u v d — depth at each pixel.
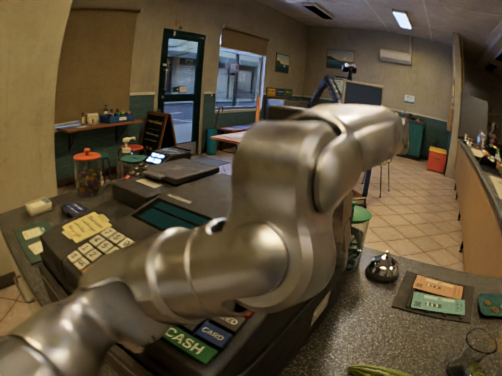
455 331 0.459
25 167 1.558
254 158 0.158
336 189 0.158
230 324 0.300
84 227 0.475
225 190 0.576
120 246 0.413
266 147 0.157
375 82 7.674
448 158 5.640
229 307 0.183
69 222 0.486
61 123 3.260
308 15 6.964
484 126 5.001
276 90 7.509
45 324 0.136
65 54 3.006
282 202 0.152
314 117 0.201
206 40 5.154
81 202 0.956
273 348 0.347
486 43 4.388
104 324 0.192
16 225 0.698
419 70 6.957
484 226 1.586
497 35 3.654
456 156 5.504
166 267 0.178
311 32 8.259
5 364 0.104
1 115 1.275
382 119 0.213
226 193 0.561
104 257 0.218
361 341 0.485
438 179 5.469
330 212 0.167
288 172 0.148
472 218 2.154
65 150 3.434
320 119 0.200
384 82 7.546
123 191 0.556
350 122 0.202
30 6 1.218
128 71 3.986
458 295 0.575
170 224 0.462
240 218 0.166
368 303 0.597
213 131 5.589
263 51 6.665
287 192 0.149
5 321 1.155
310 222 0.154
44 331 0.130
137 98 4.274
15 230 0.664
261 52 6.610
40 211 0.807
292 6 6.261
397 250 2.690
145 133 4.356
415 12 4.634
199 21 4.877
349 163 0.169
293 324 0.388
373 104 3.247
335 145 0.162
